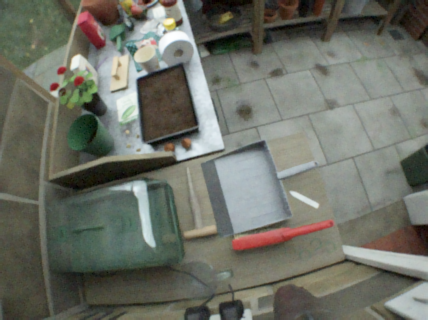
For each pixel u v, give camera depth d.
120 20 1.023
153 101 0.742
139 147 0.735
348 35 1.788
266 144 0.620
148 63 0.735
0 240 0.387
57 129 0.671
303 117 1.596
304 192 0.599
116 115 0.799
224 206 0.620
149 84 0.772
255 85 1.754
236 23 1.599
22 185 0.506
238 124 1.667
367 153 1.421
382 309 0.222
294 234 0.506
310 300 0.228
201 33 1.704
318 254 0.538
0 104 0.458
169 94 0.739
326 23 1.587
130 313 0.516
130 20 0.914
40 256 0.498
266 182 0.623
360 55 1.693
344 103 1.574
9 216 0.434
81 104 0.685
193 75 0.795
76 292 0.576
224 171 0.655
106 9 0.920
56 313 0.467
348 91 1.600
